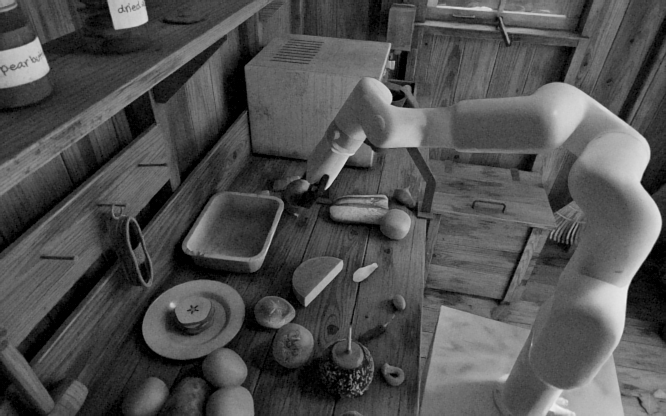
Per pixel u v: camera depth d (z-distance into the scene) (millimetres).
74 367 677
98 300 712
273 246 1024
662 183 2013
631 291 2129
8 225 612
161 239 882
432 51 1856
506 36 1533
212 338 806
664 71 1676
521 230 1756
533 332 812
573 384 681
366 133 791
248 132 1289
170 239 919
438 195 1831
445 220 1798
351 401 727
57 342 633
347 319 861
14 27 380
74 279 649
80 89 439
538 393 827
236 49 1305
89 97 425
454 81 1914
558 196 2156
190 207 989
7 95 385
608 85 1803
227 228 1063
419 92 1792
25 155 344
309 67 1176
